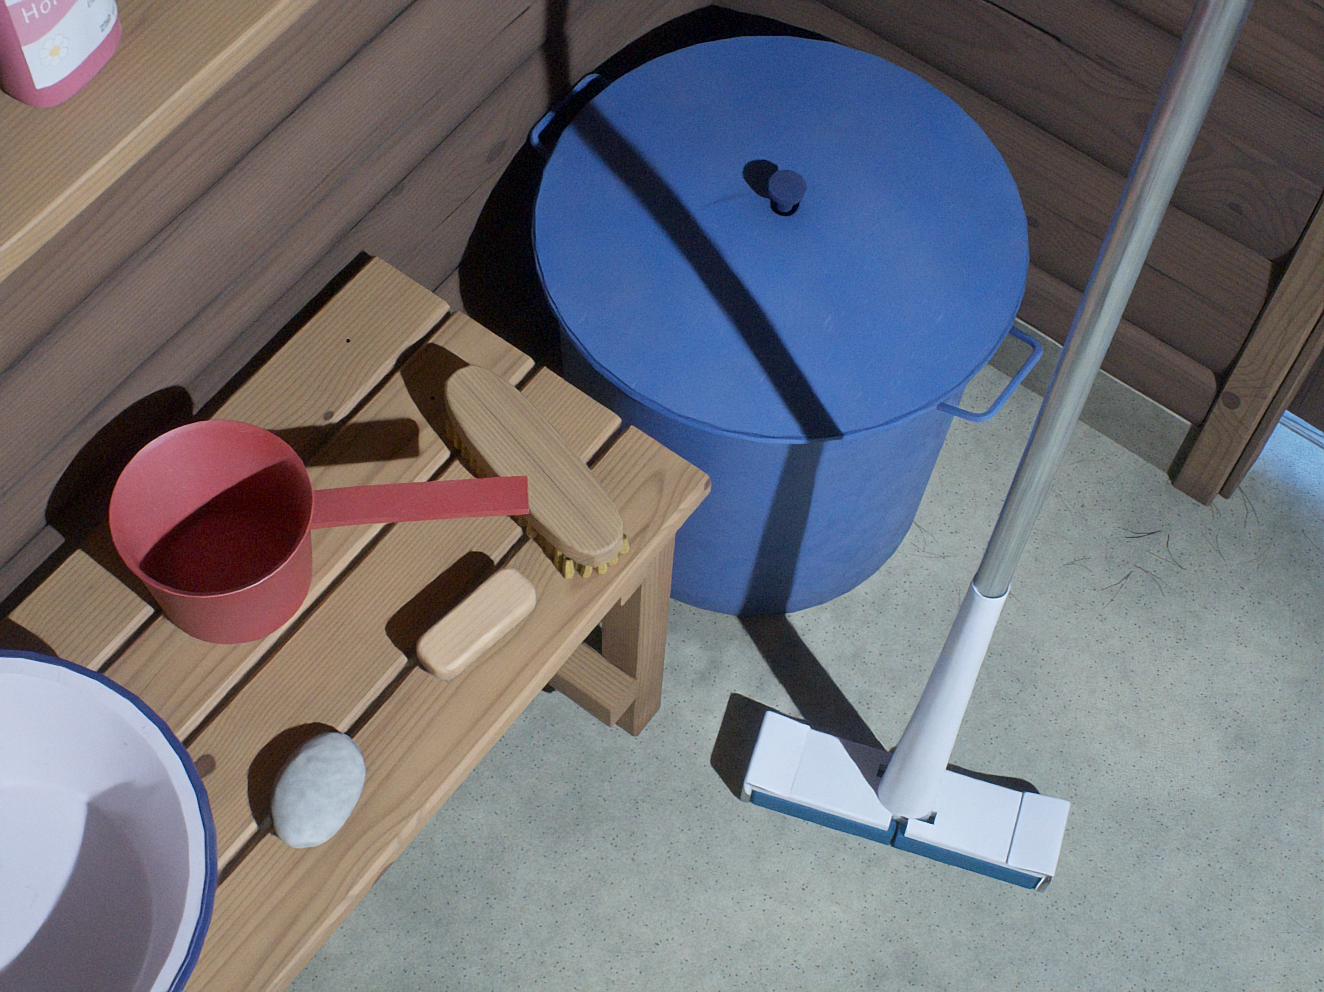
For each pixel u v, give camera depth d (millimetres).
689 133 1712
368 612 1459
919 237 1669
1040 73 1737
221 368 1554
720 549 1828
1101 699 1933
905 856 1850
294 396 1545
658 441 1695
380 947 1791
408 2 1483
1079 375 1181
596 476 1521
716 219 1665
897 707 1921
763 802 1855
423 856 1833
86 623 1447
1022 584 1990
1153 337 1915
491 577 1439
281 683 1430
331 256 1603
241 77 1345
